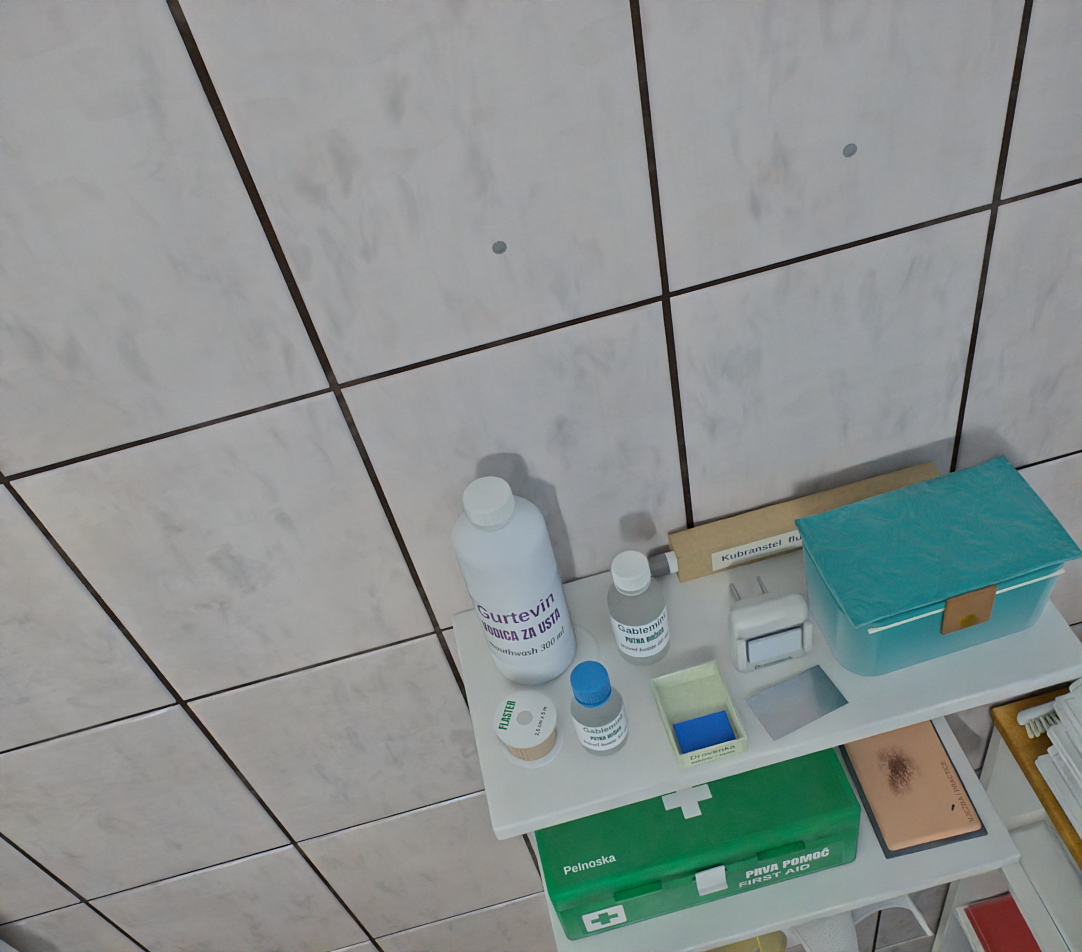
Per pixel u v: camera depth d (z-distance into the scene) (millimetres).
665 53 529
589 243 598
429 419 666
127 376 598
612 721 673
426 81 514
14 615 714
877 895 903
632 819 882
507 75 520
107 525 674
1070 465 833
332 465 676
